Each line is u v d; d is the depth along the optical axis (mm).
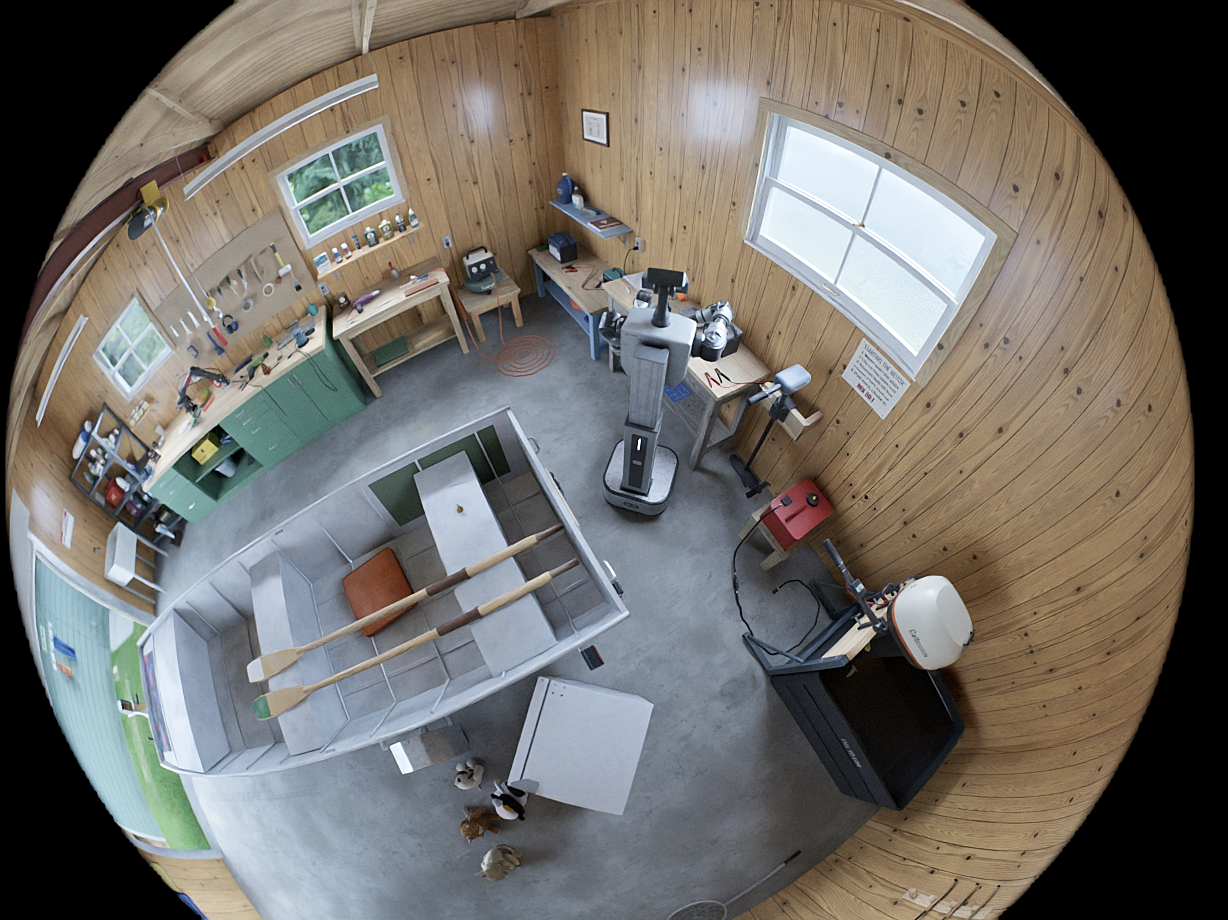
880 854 972
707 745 1845
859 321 1394
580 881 1390
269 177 1478
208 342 2042
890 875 736
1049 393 631
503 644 1449
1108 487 410
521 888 1344
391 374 3380
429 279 2755
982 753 1033
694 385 2207
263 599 1493
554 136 2527
